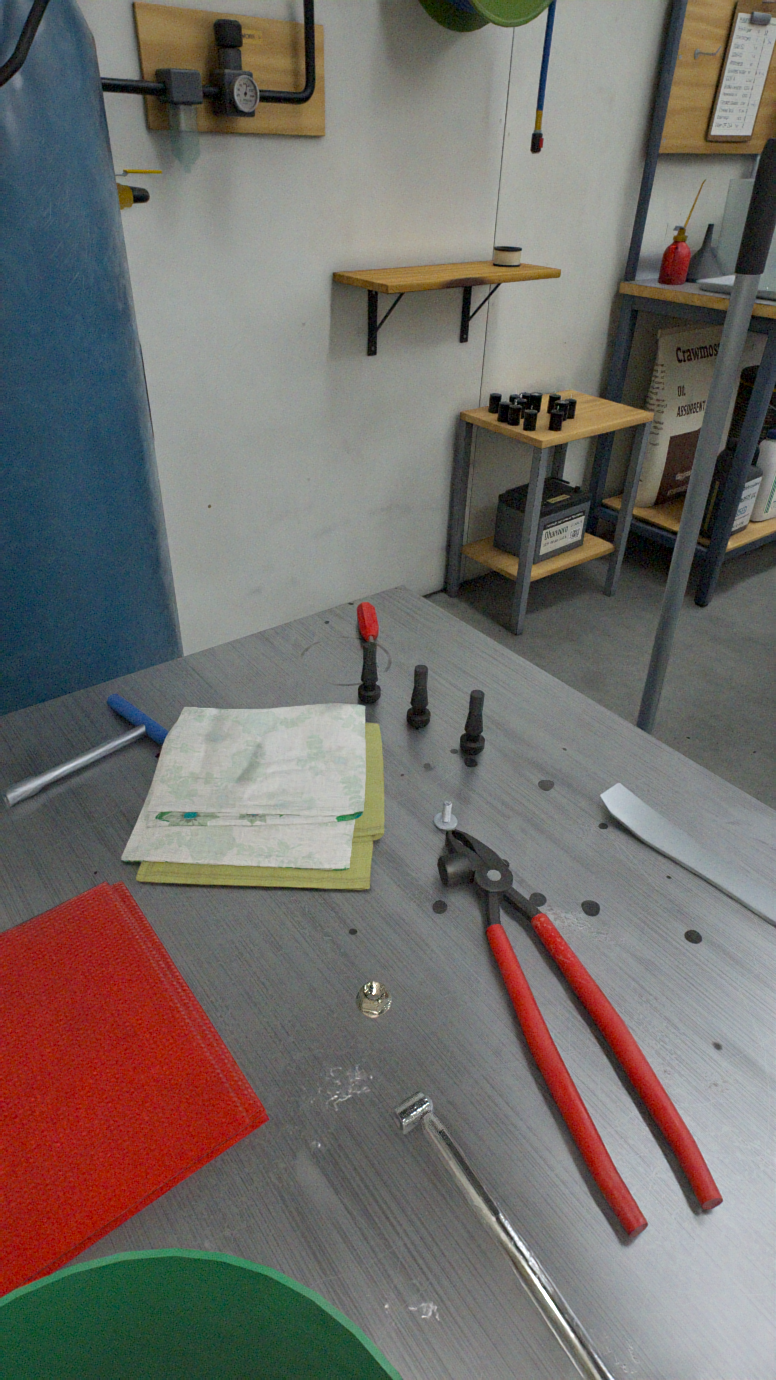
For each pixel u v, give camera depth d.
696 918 0.482
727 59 2.297
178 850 0.510
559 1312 0.311
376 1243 0.337
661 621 1.400
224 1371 0.230
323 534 2.265
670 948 0.464
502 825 0.543
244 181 1.705
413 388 2.222
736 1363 0.309
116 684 0.671
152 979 0.429
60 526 1.137
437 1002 0.430
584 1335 0.306
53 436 1.078
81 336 1.062
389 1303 0.321
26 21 0.864
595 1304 0.323
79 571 1.186
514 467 2.621
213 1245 0.335
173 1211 0.345
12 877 0.495
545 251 2.287
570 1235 0.342
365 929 0.469
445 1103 0.386
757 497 2.694
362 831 0.528
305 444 2.092
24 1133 0.365
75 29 0.961
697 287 2.396
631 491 2.480
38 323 1.009
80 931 0.454
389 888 0.495
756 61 2.368
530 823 0.546
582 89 2.117
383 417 2.205
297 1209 0.347
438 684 0.684
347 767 0.576
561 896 0.493
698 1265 0.335
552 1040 0.402
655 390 2.624
